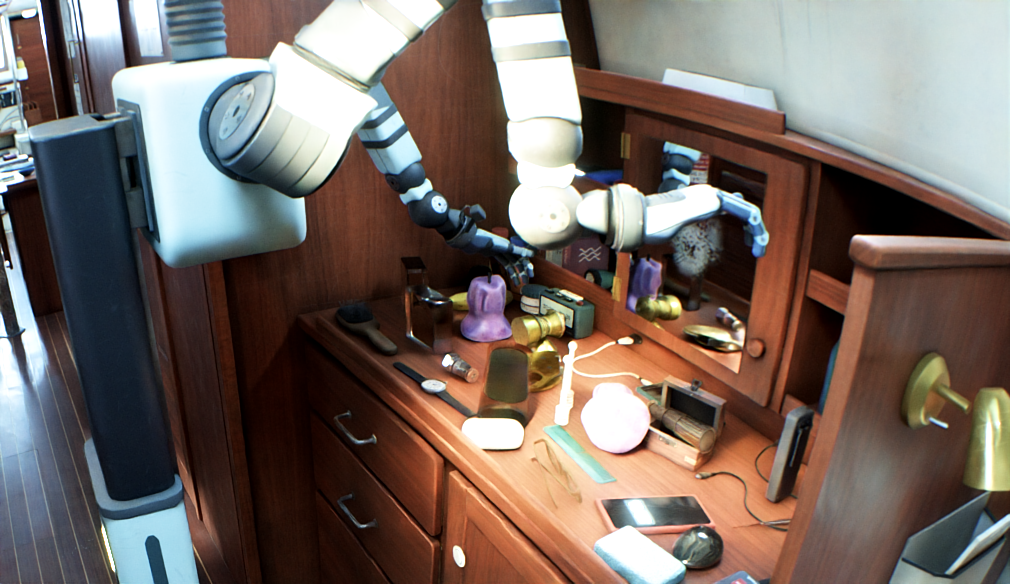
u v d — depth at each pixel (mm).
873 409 490
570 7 1269
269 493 1783
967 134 548
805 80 795
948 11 465
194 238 769
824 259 880
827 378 961
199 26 708
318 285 1518
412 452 1220
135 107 723
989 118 499
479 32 1268
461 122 1384
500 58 548
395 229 1492
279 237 806
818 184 797
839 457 507
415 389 1250
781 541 885
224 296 1434
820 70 752
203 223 758
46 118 7323
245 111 605
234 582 2179
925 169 651
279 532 1858
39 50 6822
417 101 1332
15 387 3340
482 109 1377
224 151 635
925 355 480
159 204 749
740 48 899
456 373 1268
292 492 1803
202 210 749
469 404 1200
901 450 544
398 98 1319
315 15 1173
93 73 2041
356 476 1490
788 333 958
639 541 878
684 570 837
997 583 936
